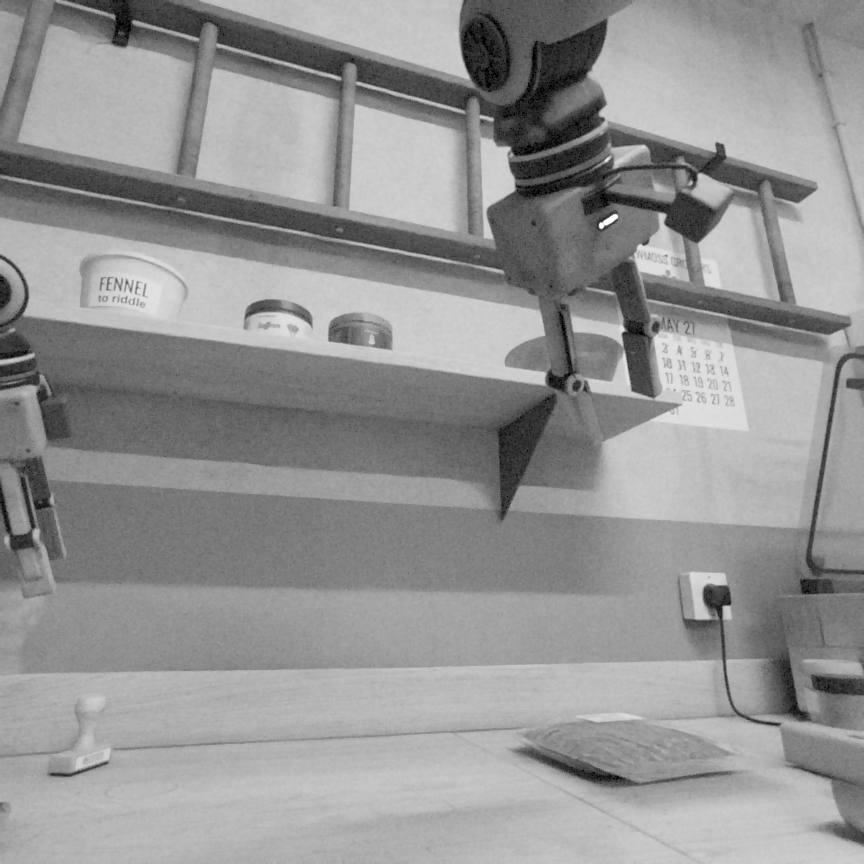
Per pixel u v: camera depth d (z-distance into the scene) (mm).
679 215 315
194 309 943
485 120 1268
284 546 879
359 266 1061
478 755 710
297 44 1087
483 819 485
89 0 1011
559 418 974
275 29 1065
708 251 1367
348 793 553
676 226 320
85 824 468
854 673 819
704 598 1045
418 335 1057
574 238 358
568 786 581
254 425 918
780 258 1350
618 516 1075
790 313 1283
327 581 883
